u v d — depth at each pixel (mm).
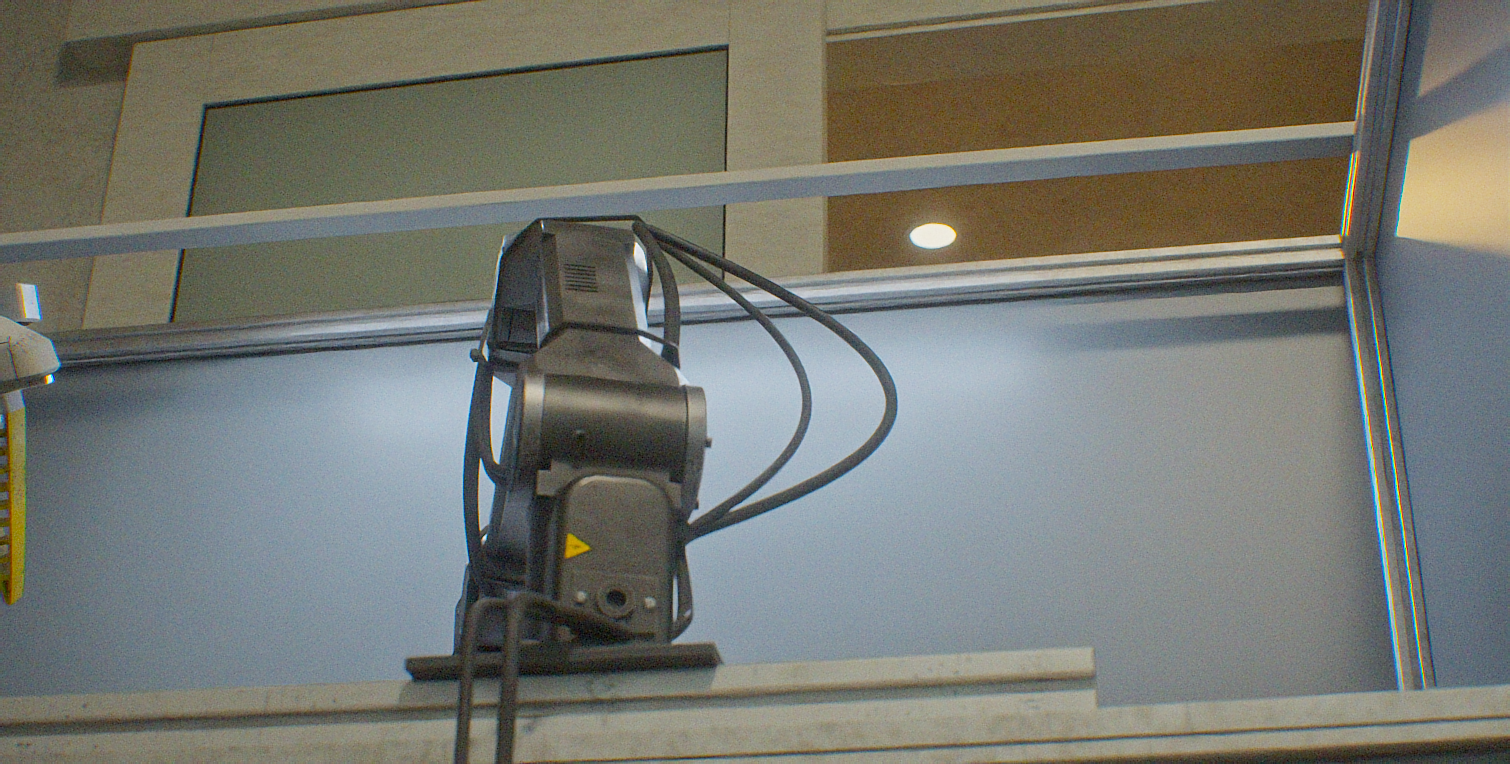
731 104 2534
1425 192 1820
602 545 910
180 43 2748
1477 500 1672
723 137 2524
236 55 2720
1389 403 2087
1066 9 2577
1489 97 1506
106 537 2282
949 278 2240
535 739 859
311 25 2719
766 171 2117
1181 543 2086
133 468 2317
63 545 2286
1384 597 2027
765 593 2131
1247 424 2134
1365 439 2106
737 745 844
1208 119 3884
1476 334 1627
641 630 894
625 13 2630
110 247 2229
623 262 1150
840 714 857
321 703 895
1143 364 2184
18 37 2890
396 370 2323
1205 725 818
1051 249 4278
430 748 864
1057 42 2618
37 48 2873
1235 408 2144
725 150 2513
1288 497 2090
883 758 833
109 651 2217
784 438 2209
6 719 915
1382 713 808
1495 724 800
